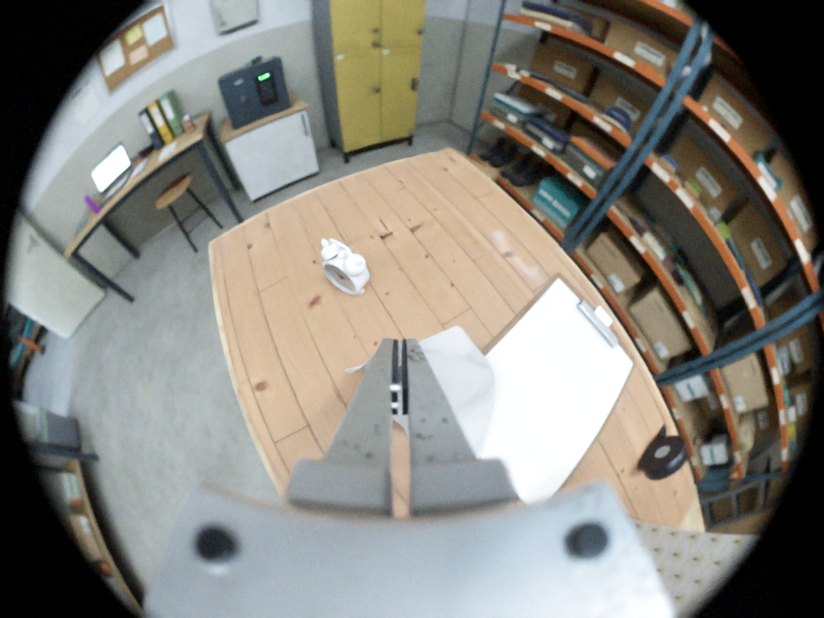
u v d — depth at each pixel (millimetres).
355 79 1124
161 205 900
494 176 1361
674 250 902
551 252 407
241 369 286
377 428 57
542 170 1540
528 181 1524
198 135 743
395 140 1932
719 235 485
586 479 248
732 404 532
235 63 775
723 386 587
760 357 387
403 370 86
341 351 310
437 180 466
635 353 334
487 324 339
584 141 960
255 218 401
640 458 254
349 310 334
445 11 1014
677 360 1060
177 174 1136
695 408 911
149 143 772
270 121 1057
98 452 571
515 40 1020
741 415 492
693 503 191
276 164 1341
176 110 683
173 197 923
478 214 430
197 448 826
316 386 288
